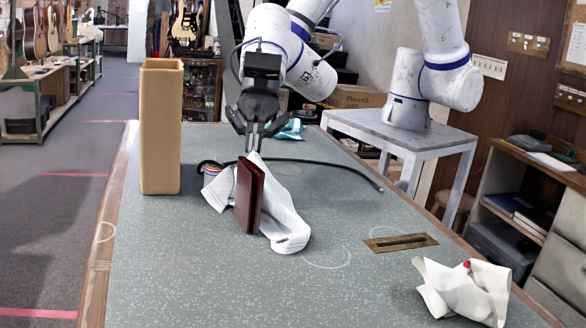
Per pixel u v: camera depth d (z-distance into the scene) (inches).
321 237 24.66
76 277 64.96
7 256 64.92
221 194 27.02
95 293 16.62
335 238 24.73
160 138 25.73
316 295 19.06
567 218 47.99
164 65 29.85
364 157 113.96
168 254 20.70
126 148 35.47
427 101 51.46
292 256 22.23
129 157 33.25
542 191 66.71
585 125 56.69
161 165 26.47
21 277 60.52
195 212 25.67
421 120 51.33
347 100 116.21
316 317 17.47
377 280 20.78
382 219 28.02
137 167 31.41
